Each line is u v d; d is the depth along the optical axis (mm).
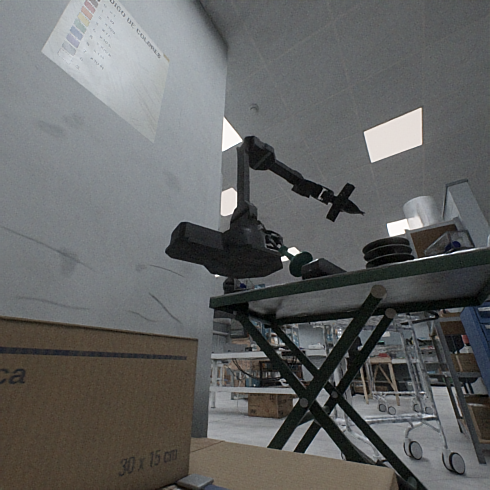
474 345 1720
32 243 632
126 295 814
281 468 319
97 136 861
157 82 1209
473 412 1884
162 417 284
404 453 1923
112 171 879
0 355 198
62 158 744
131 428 257
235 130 2870
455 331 2693
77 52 871
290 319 1262
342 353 702
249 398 3626
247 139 846
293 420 705
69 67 832
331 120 2771
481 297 867
